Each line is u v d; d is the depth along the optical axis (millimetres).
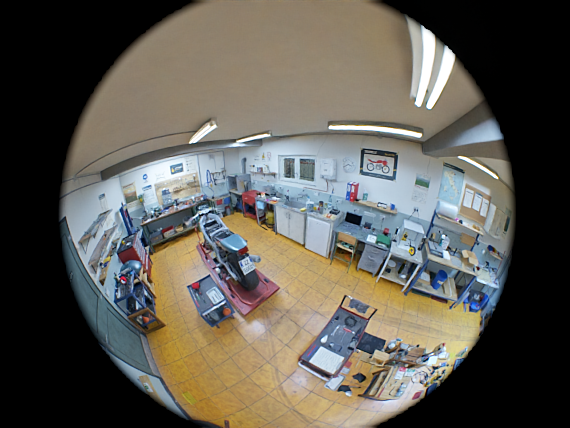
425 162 1426
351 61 318
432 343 563
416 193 1689
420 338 787
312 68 433
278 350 1194
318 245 2821
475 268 591
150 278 1707
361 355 966
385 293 1792
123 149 779
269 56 336
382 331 1197
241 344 1228
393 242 1944
